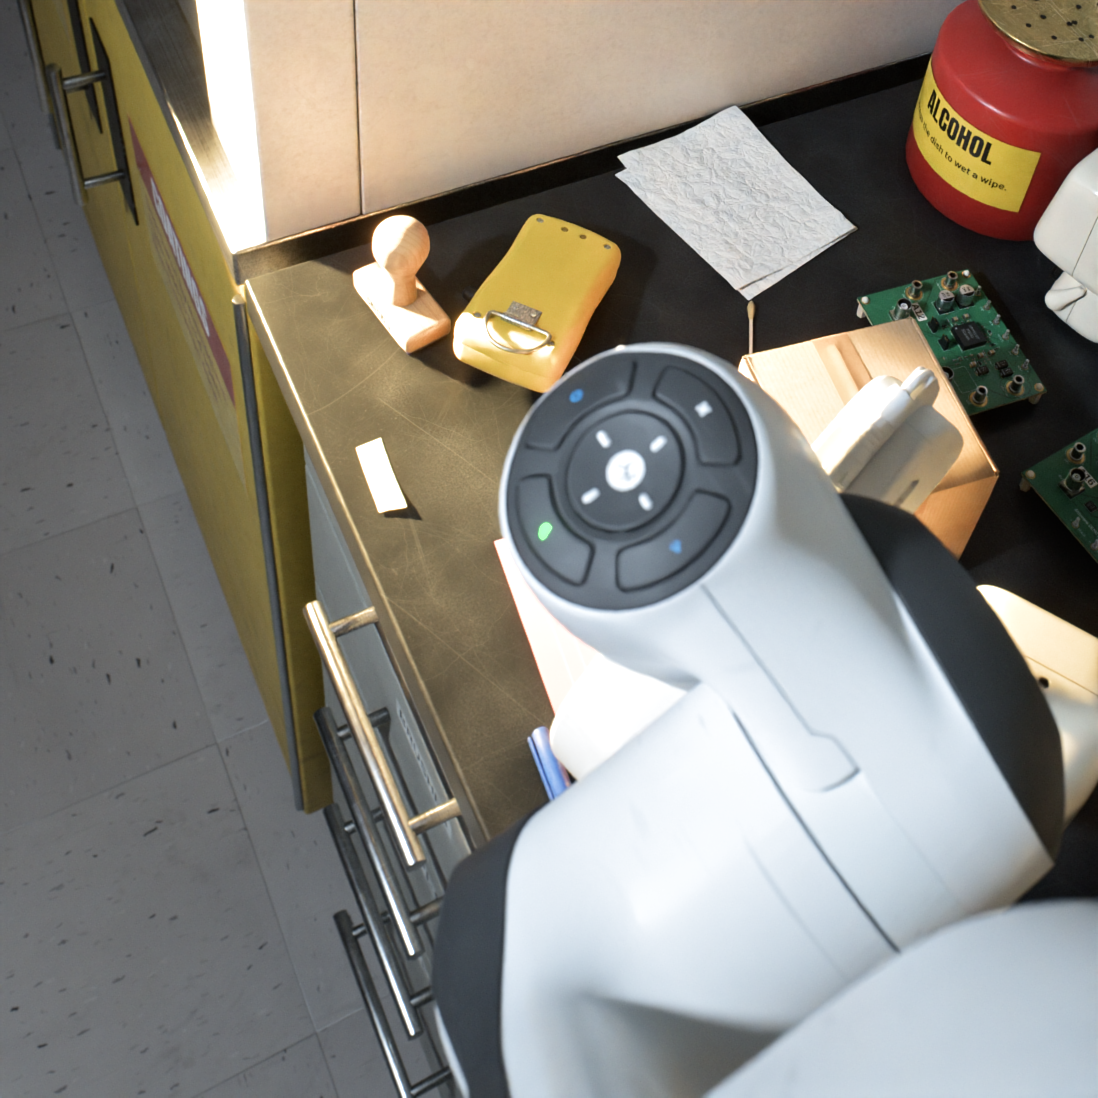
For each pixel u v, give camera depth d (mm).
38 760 1587
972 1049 198
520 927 394
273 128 891
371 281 923
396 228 877
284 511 1156
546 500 402
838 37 1108
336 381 891
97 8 1265
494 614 809
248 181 946
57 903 1499
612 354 427
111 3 1177
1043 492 901
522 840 421
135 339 1793
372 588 819
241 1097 1414
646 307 965
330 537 1061
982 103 990
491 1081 345
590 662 796
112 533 1770
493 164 1009
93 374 1909
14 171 2107
